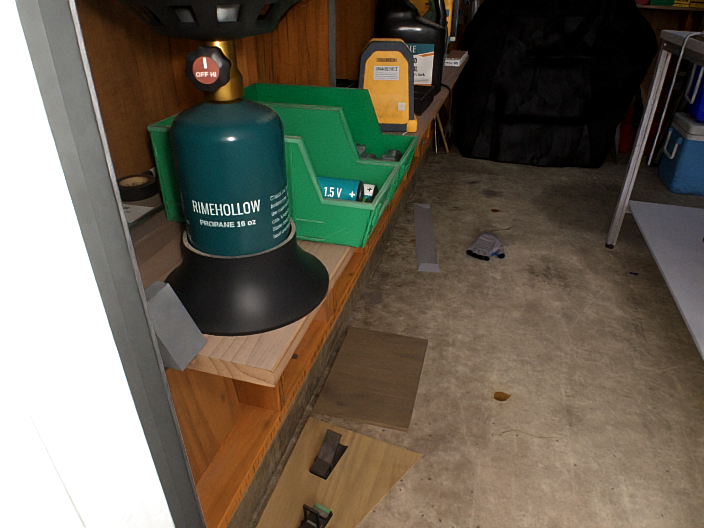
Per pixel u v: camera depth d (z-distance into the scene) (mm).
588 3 2735
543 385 1458
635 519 1085
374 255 2000
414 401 1383
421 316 1756
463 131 3248
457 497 1138
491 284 1942
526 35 2895
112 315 314
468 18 3638
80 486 193
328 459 1191
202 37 348
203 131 383
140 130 762
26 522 171
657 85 1850
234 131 385
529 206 2614
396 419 1325
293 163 542
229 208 412
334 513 1097
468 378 1484
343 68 1531
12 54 138
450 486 1164
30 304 158
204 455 1023
